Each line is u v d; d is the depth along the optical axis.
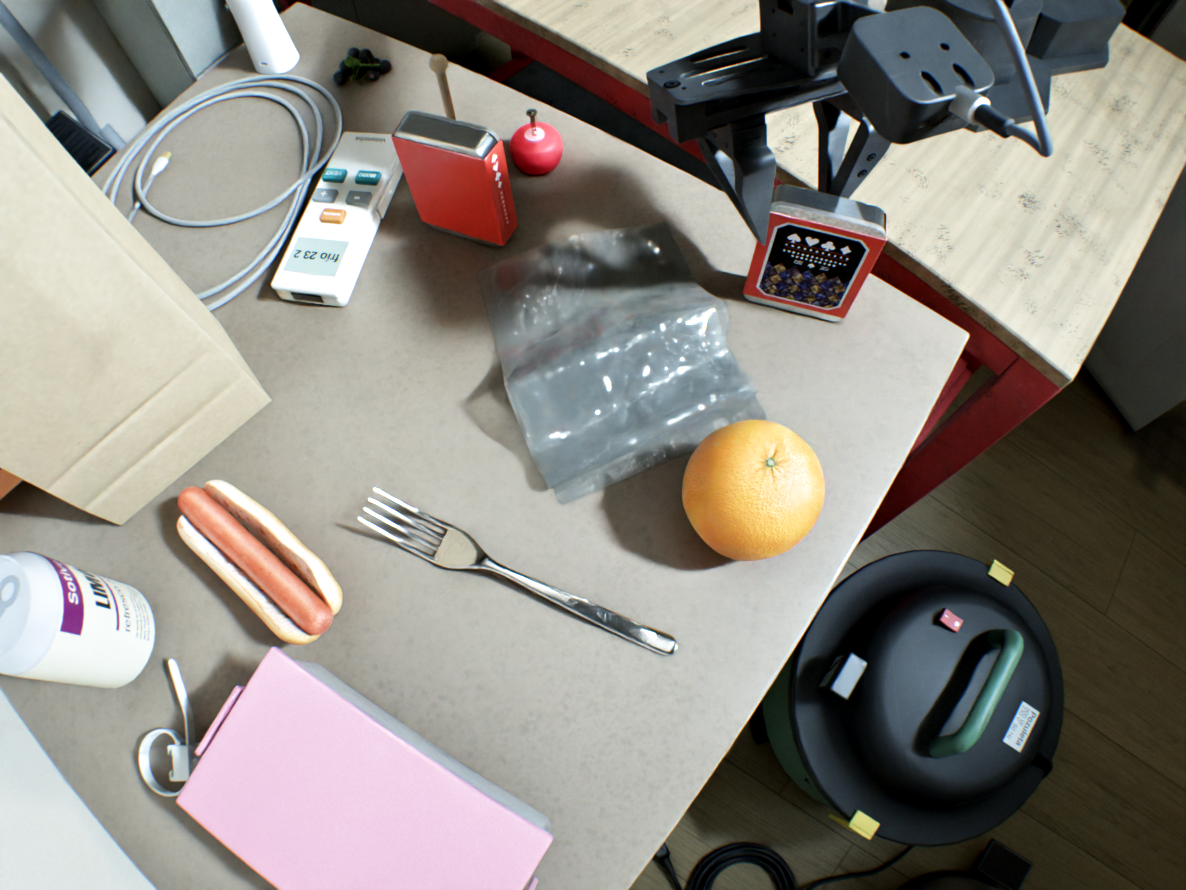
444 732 0.368
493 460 0.427
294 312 0.475
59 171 0.284
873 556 1.134
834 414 0.429
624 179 0.507
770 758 1.022
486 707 0.372
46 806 0.321
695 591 0.392
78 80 1.093
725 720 0.365
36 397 0.297
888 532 1.148
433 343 0.460
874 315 0.455
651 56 0.546
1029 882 0.911
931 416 1.079
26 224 0.239
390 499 0.406
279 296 0.475
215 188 0.528
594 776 0.356
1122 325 1.072
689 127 0.310
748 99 0.313
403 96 0.554
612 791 0.353
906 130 0.238
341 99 0.558
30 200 0.236
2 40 0.928
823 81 0.315
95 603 0.331
